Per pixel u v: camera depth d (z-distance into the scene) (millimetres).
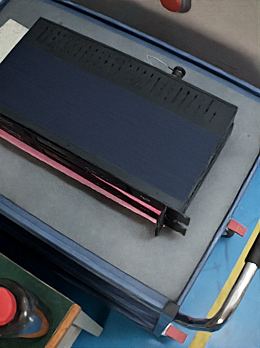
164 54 1001
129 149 786
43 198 875
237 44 977
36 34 889
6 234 1524
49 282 1655
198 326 727
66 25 1036
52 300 800
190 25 1011
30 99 830
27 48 876
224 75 960
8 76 851
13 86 842
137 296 800
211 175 885
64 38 882
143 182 763
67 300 800
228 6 893
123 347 1561
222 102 819
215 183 879
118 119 809
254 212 1740
